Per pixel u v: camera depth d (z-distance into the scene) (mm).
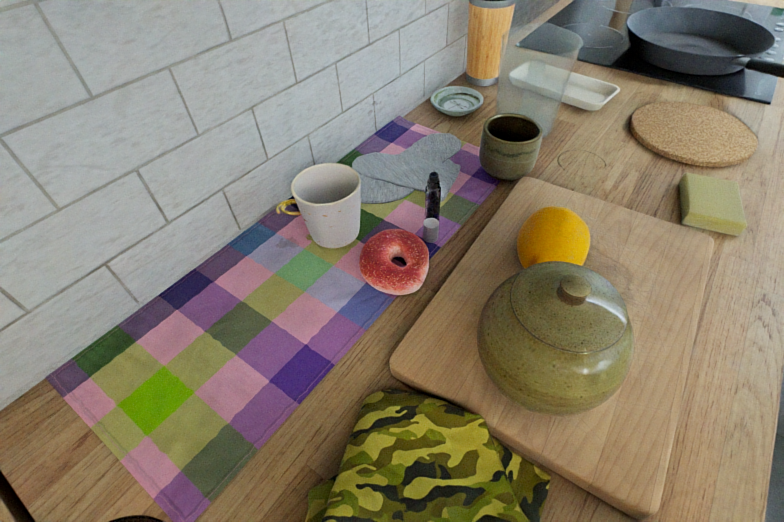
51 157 355
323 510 323
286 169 588
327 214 480
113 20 350
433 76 800
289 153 579
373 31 612
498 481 350
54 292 404
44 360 425
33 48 316
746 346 436
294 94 542
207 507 347
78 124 361
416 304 481
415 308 478
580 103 759
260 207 578
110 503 350
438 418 368
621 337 295
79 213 392
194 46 413
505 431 362
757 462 361
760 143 684
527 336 296
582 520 335
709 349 435
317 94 575
